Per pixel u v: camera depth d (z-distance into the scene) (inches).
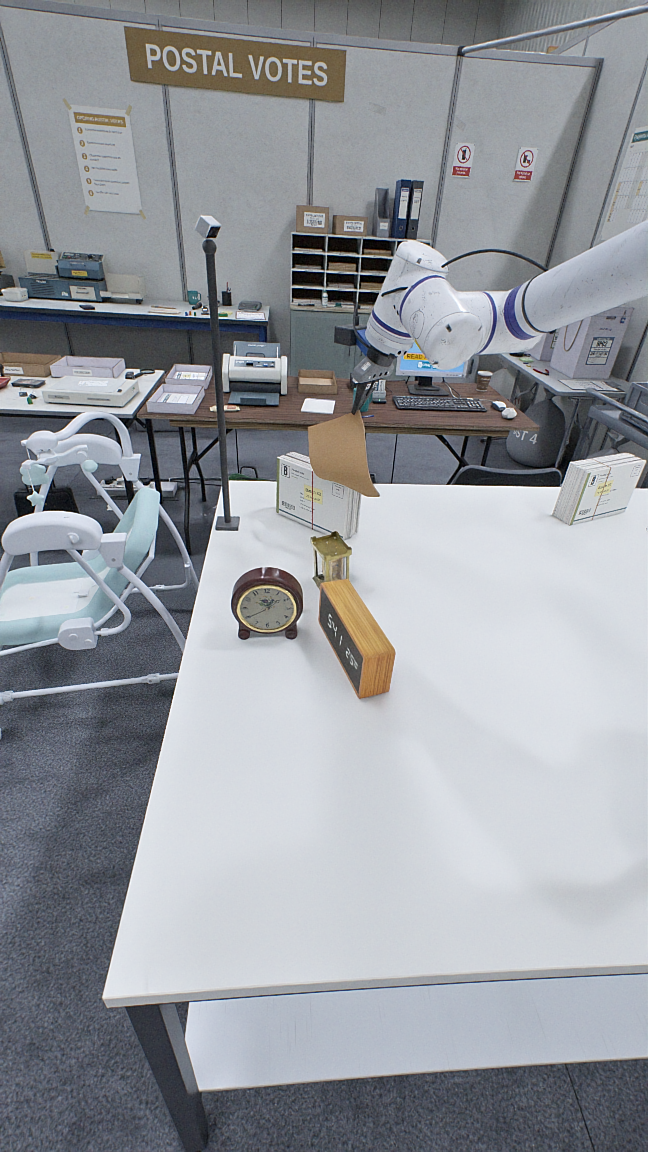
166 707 75.31
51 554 105.99
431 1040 39.58
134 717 73.55
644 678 39.13
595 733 34.56
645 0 134.61
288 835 27.72
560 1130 42.81
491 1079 44.92
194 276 173.41
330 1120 42.40
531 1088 44.65
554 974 23.95
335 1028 39.81
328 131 155.24
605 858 27.75
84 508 122.55
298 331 168.73
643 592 48.57
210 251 40.43
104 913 53.37
